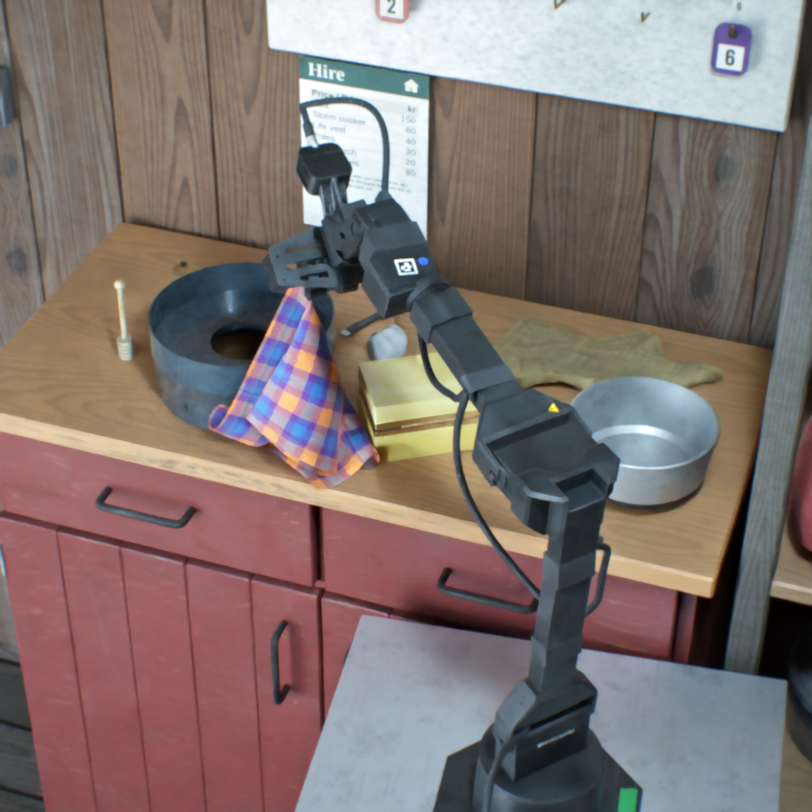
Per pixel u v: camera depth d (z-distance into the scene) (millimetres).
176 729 2367
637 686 1952
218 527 2120
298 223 2377
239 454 2048
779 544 1893
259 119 2303
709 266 2200
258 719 2299
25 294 2619
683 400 2011
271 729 2300
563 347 2212
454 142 2229
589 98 2099
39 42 2359
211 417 2026
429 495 1991
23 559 2275
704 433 1992
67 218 2509
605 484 1535
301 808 1814
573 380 2133
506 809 1735
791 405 1769
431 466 2032
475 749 1866
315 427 1966
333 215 1752
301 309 1930
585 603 1628
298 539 2086
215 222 2423
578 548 1567
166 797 2460
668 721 1911
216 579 2173
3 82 2387
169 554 2192
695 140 2110
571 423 1590
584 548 1572
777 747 1882
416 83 2184
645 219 2198
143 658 2306
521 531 1942
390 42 2146
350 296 2312
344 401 2027
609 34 2044
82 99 2382
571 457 1556
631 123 2125
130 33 2302
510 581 2009
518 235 2269
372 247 1675
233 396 2040
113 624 2288
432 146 2244
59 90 2386
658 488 1915
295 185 2343
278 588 2146
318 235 1808
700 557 1909
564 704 1706
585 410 2011
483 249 2300
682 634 1991
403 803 1820
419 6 2106
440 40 2122
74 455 2134
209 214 2419
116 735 2419
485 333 2246
